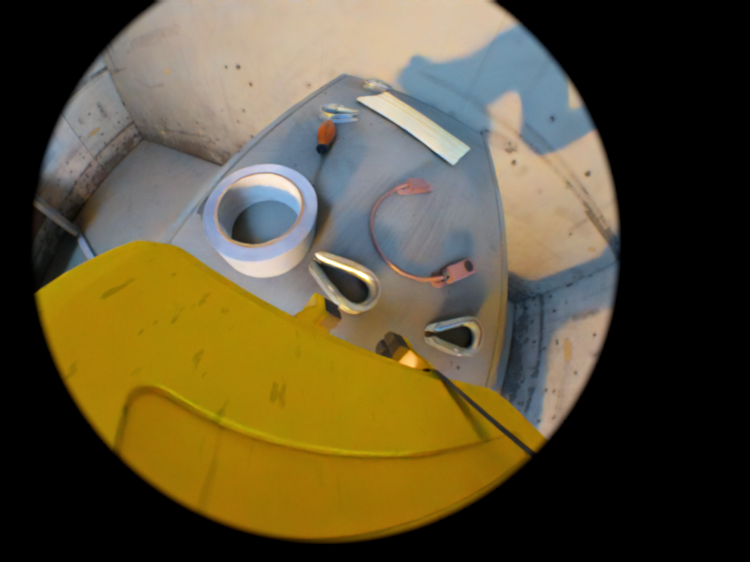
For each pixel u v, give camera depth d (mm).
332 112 332
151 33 387
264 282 191
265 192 219
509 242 664
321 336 54
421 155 307
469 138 378
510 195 513
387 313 190
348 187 253
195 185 1100
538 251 592
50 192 567
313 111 331
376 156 288
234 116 777
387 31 315
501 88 290
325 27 355
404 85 430
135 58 517
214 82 627
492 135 407
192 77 619
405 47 336
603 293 329
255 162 259
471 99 365
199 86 661
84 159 794
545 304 702
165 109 865
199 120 873
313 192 187
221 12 337
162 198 1038
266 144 277
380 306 192
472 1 152
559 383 388
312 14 326
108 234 882
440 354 174
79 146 699
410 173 281
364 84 427
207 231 160
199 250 197
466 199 275
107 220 922
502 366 784
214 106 754
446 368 167
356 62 425
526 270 713
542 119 271
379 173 272
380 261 213
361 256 214
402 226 236
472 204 273
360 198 247
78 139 663
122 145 1111
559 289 631
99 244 842
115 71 601
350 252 214
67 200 753
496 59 240
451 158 301
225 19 363
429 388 55
